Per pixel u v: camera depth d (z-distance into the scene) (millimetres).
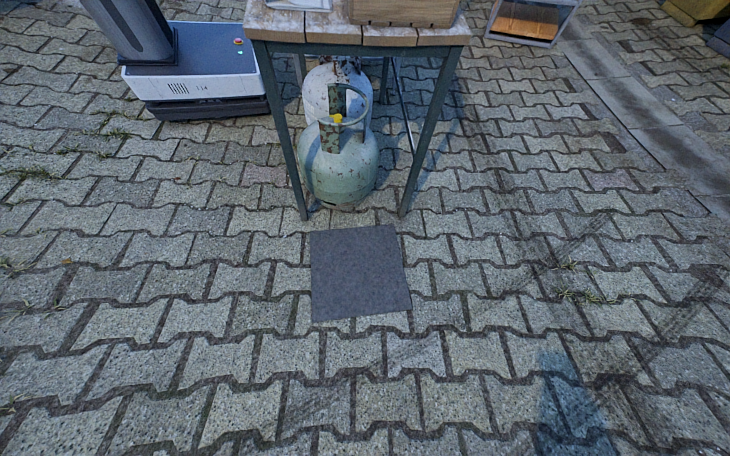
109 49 1803
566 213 1393
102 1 1183
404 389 947
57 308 1030
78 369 940
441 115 1751
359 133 1102
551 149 1634
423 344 1023
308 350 988
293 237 1220
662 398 1010
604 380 1016
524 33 2194
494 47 2197
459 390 958
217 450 850
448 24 652
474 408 937
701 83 1993
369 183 1194
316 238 1219
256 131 1557
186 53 1437
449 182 1456
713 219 1419
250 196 1323
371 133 1156
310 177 1120
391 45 646
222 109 1501
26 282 1070
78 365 945
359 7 617
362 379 953
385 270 1160
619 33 2328
